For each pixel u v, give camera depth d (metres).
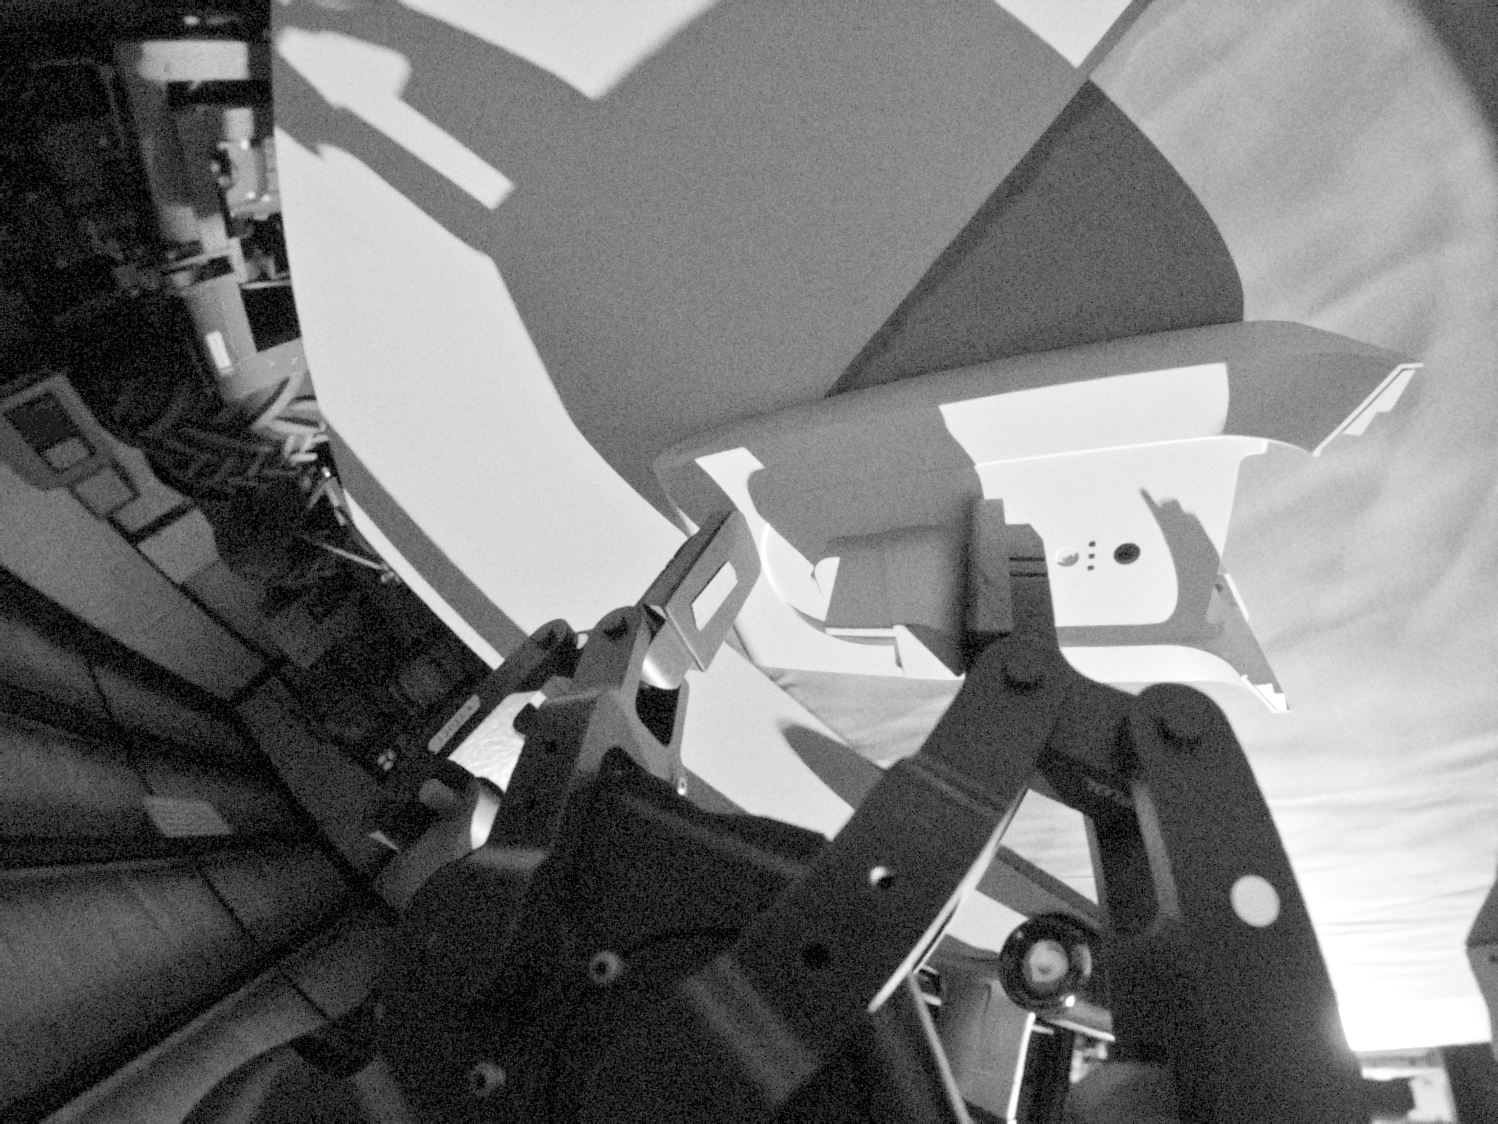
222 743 4.526
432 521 0.301
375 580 5.075
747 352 0.118
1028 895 0.244
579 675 0.075
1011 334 0.085
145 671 3.385
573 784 0.051
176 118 0.268
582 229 0.115
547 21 0.076
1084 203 0.062
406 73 0.096
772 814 0.332
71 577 2.184
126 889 1.418
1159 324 0.068
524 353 0.156
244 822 3.692
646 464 0.162
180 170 0.342
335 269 0.181
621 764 0.067
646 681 0.085
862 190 0.081
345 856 5.531
